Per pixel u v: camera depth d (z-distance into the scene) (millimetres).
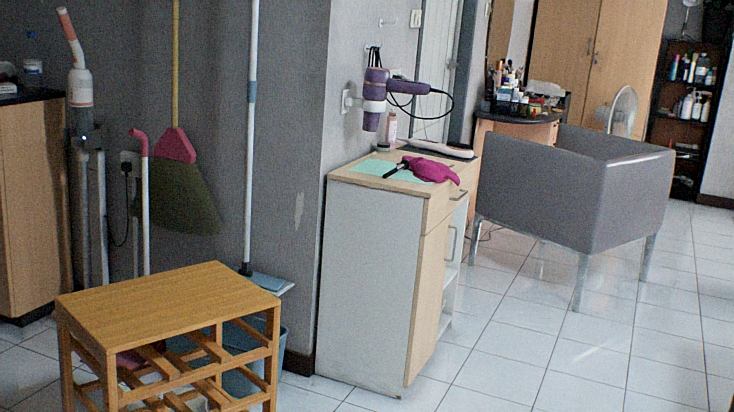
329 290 2395
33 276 2631
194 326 1566
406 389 2465
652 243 3554
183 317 1594
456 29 3704
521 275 3579
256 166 2363
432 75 3509
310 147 2262
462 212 2777
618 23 4984
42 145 2553
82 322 1528
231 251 2495
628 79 5052
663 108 5427
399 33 2699
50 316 2745
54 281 2738
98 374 1546
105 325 1525
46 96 2516
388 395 2408
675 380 2667
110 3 2437
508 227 3425
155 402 1670
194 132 2430
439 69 3601
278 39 2211
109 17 2454
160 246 2623
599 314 3197
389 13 2564
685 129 5437
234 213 2448
